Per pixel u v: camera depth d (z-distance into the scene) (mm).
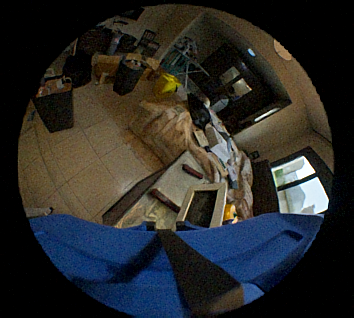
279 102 2249
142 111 938
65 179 590
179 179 380
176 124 956
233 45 2316
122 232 52
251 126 2282
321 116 590
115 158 975
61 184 551
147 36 1731
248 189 1315
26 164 306
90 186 731
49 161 508
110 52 1286
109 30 789
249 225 54
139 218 252
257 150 2428
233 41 1980
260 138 2287
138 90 1544
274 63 1006
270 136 2080
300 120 1304
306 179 907
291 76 908
